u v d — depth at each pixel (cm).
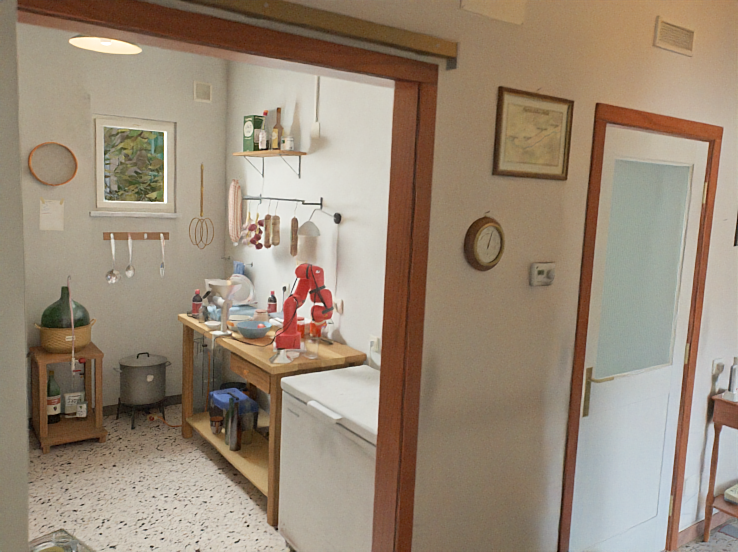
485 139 211.8
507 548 247.0
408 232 198.5
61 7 132.5
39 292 437.7
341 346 362.7
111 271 459.6
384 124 330.3
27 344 437.5
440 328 210.7
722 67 295.7
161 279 486.0
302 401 293.6
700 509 340.9
